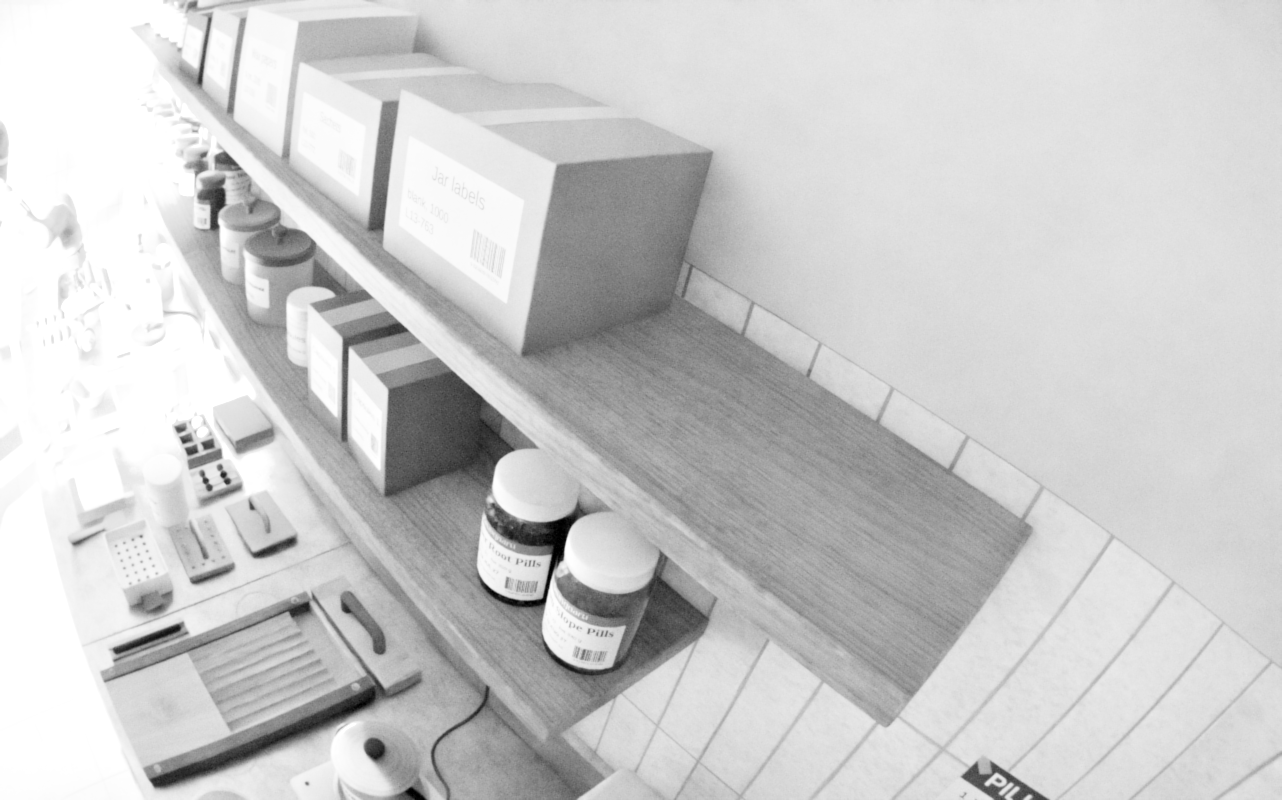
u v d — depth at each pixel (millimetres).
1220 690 390
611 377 536
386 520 756
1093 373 447
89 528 1093
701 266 652
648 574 610
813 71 532
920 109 485
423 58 755
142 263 1654
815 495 475
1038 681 518
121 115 1663
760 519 444
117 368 1517
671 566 775
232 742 874
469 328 546
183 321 1753
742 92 578
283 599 1175
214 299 1010
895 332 545
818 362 598
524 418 498
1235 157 329
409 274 594
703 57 593
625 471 453
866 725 650
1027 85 426
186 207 1240
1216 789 392
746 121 583
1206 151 346
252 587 1172
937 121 479
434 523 772
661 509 433
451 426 804
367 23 741
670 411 517
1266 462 355
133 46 2385
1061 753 508
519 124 518
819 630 378
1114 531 455
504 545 664
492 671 638
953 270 502
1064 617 494
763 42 552
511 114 536
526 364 524
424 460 800
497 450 895
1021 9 409
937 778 605
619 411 503
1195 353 389
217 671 981
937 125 480
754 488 468
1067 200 431
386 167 621
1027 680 525
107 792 1281
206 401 1531
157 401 1469
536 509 643
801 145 557
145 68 2496
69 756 1306
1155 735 437
